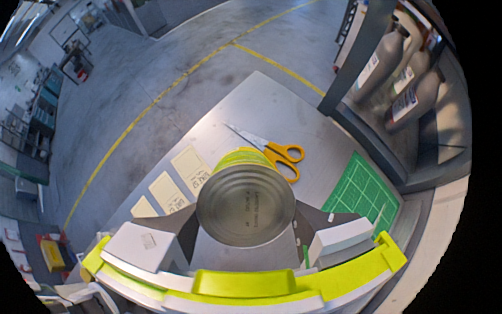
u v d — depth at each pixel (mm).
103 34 3886
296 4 2231
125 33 2927
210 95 1492
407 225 116
